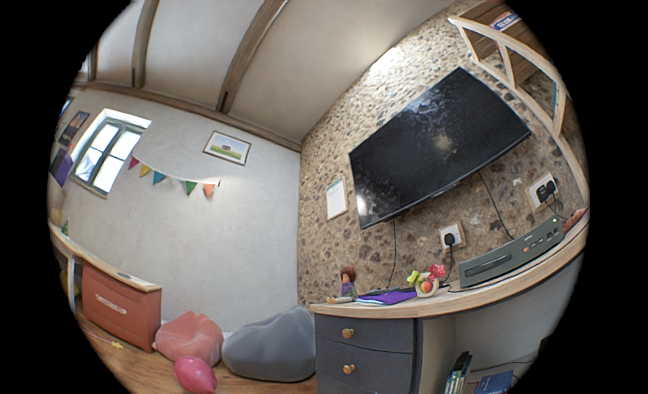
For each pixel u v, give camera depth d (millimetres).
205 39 1026
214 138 1712
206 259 1198
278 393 412
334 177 1572
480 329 291
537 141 247
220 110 1821
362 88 1577
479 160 460
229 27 993
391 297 451
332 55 1475
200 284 1065
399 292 501
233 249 1393
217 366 542
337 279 1164
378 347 319
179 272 992
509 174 404
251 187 1787
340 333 441
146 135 1133
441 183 605
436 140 658
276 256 1620
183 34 834
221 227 1409
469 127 506
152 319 496
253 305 1253
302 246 1702
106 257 520
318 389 376
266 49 1350
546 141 193
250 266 1418
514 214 362
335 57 1497
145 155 1089
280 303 1405
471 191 574
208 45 1112
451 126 590
